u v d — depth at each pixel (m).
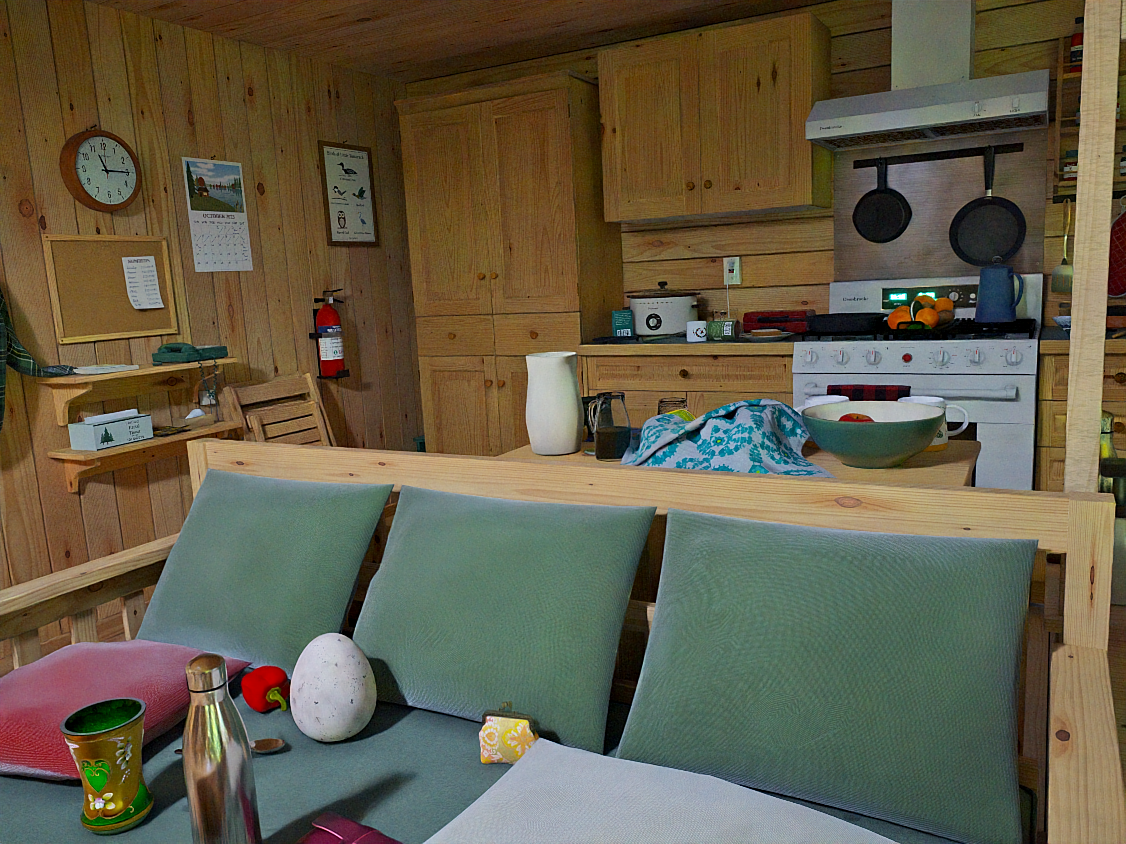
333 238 4.038
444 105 3.856
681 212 3.542
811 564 1.295
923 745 1.132
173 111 3.297
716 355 3.305
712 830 0.975
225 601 1.748
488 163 3.787
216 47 3.454
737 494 1.472
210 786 1.064
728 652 1.285
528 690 1.411
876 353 2.945
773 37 3.257
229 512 1.865
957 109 2.890
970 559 1.225
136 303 3.172
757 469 1.550
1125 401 2.710
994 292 3.084
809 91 3.228
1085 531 1.223
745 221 3.747
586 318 3.757
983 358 2.787
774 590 1.293
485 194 3.821
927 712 1.145
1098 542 1.218
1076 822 0.867
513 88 3.668
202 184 3.415
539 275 3.763
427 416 4.187
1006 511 1.277
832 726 1.184
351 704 1.422
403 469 1.816
